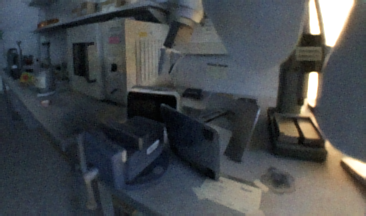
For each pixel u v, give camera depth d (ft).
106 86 2.273
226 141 1.141
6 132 5.330
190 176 0.826
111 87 2.206
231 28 0.415
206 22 2.563
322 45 0.740
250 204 0.519
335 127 0.211
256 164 0.792
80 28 2.473
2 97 9.439
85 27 2.382
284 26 0.306
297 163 0.669
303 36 0.832
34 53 12.492
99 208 1.178
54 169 3.795
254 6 0.329
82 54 2.908
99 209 1.181
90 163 0.722
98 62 2.208
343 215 0.286
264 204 0.493
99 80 2.210
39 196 2.716
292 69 0.886
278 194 0.518
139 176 0.819
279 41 0.329
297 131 0.880
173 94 1.400
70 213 2.409
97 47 2.207
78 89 2.584
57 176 3.527
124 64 2.035
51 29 5.624
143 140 0.794
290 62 0.920
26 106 1.969
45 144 5.020
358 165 0.426
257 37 0.355
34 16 12.498
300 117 0.953
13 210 2.151
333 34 1.329
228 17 0.417
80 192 1.402
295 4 0.274
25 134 5.470
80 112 1.918
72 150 1.132
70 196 2.896
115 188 0.621
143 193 0.724
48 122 1.581
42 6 6.421
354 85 0.176
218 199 0.605
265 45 0.351
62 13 5.744
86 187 0.655
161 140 1.016
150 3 2.417
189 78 2.781
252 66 0.416
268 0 0.299
